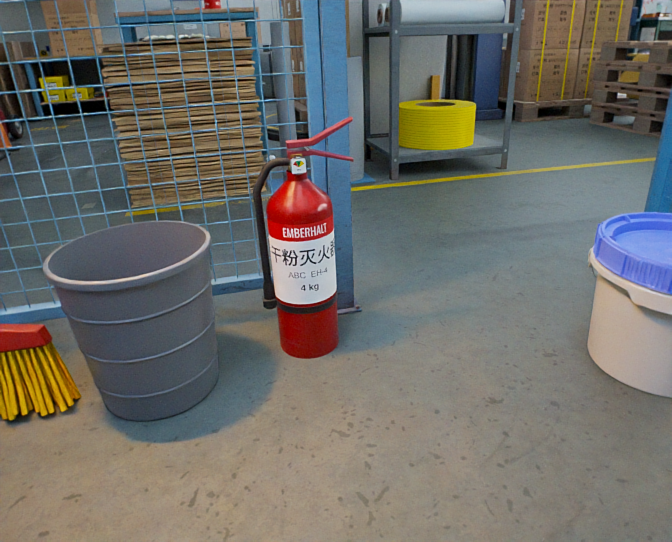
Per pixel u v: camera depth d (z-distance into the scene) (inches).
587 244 60.15
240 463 30.54
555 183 85.07
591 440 31.16
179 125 77.95
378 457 30.64
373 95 107.69
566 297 48.27
